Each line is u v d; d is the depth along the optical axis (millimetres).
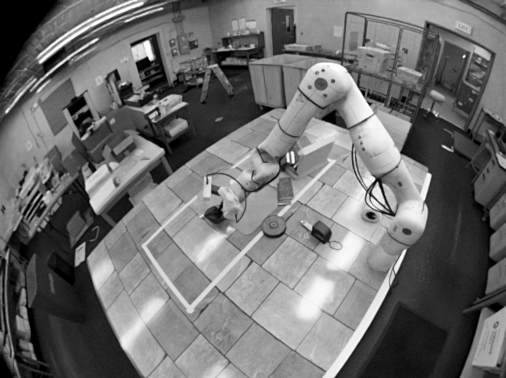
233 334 596
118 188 1121
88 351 929
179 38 4103
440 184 2161
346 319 628
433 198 2019
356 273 725
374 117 405
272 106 2936
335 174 1029
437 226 1797
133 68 3630
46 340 718
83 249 1582
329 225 849
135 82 4015
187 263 743
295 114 420
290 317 636
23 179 1551
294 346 578
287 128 458
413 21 2183
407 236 508
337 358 553
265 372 524
